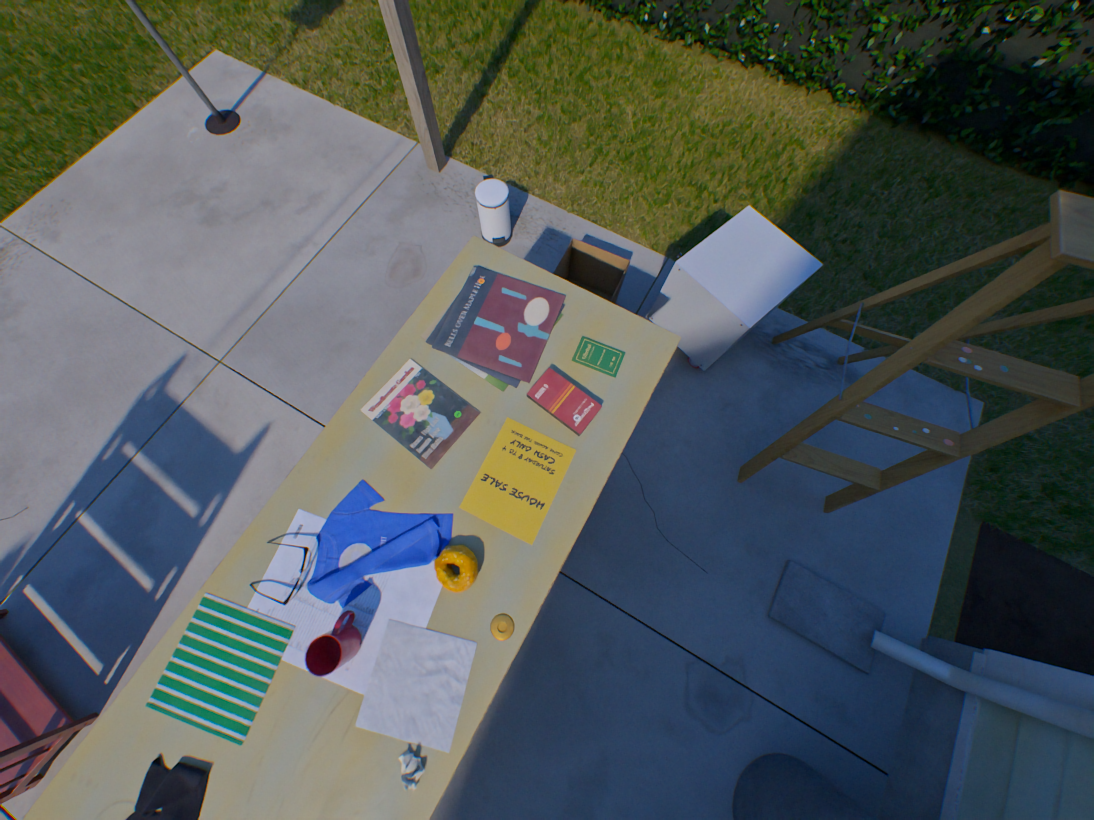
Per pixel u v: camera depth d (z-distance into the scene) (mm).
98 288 2080
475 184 2305
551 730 1493
